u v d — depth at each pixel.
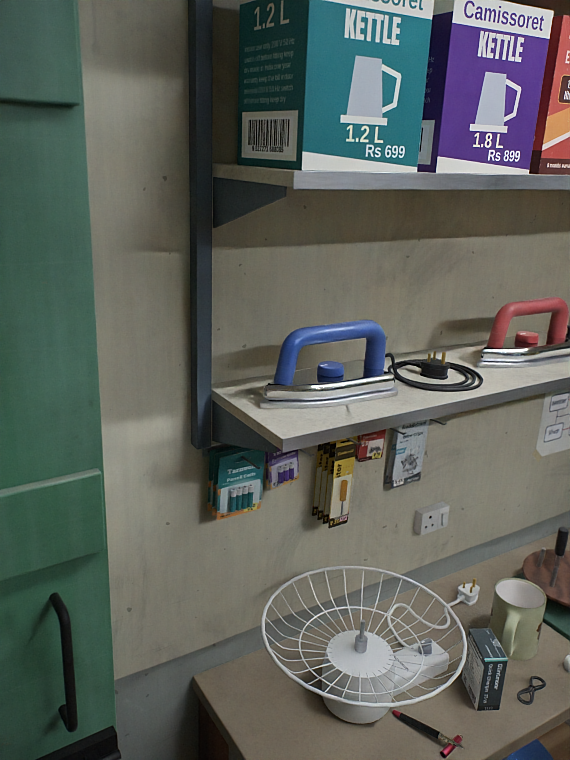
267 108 0.858
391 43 0.833
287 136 0.830
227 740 1.146
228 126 0.981
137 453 1.060
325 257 1.138
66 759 0.828
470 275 1.334
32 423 0.698
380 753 1.110
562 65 1.004
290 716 1.174
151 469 1.082
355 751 1.112
